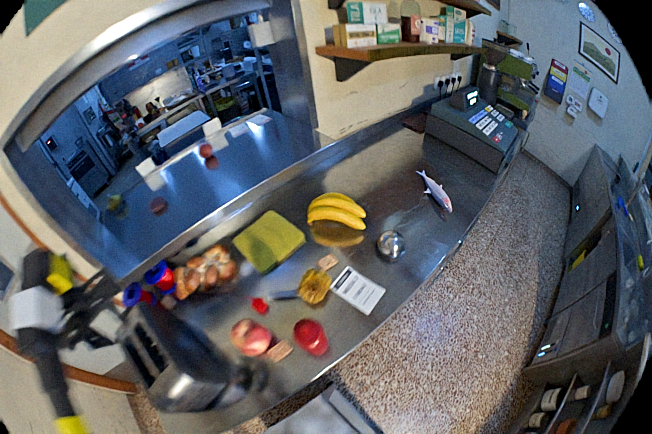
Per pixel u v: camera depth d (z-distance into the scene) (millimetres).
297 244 679
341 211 634
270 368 477
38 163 311
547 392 559
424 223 668
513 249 1417
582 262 790
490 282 1315
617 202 480
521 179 1868
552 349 657
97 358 789
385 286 568
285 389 442
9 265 261
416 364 1117
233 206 622
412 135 978
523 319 1068
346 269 610
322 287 544
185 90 2402
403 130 1013
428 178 768
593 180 927
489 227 1592
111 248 576
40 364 65
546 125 1582
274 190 852
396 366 1137
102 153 2945
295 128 808
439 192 695
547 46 882
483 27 970
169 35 344
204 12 359
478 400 854
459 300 1300
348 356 1227
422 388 1015
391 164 859
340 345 494
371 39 518
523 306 1124
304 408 383
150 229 594
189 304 606
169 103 2200
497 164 726
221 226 779
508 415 693
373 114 950
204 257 634
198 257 619
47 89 181
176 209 628
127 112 1840
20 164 217
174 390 311
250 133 841
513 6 874
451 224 649
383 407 994
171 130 1597
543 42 895
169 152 1492
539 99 1477
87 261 501
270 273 640
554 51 836
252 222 769
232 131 884
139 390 1115
